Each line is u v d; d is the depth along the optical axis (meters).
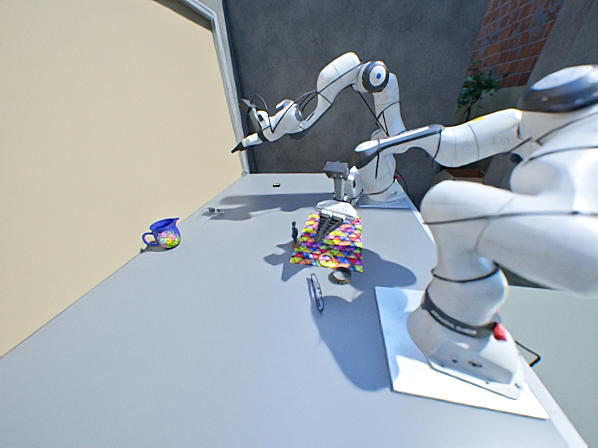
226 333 0.535
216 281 0.700
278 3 1.447
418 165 1.848
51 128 0.588
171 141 1.012
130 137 0.812
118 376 0.461
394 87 0.857
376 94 0.889
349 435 0.358
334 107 1.729
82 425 0.391
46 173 0.582
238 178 1.715
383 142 0.577
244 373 0.452
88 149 0.677
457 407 0.382
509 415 0.368
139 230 0.866
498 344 0.383
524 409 0.366
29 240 0.555
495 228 0.283
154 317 0.590
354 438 0.354
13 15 0.512
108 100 0.730
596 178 0.266
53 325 0.587
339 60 0.792
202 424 0.382
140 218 0.868
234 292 0.653
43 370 0.482
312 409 0.391
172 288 0.684
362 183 0.674
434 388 0.399
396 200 1.146
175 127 1.033
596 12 0.726
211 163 1.340
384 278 0.667
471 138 0.496
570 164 0.282
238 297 0.635
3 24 0.498
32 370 0.484
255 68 1.689
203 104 1.238
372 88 0.807
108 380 0.456
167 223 0.894
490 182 1.166
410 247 0.797
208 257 0.818
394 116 0.916
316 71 1.618
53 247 0.603
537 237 0.249
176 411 0.401
